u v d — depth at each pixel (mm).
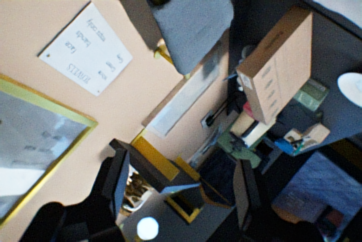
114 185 144
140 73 598
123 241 113
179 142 1356
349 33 585
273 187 3164
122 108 643
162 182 688
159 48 580
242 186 158
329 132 1063
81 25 377
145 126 789
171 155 1415
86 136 556
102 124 619
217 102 1418
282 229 136
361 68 645
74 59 409
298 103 1053
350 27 570
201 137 1755
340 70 707
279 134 1580
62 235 130
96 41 420
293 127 1313
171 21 376
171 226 3094
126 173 171
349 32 585
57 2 329
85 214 128
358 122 849
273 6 694
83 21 375
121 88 578
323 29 631
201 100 1145
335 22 594
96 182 150
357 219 2982
